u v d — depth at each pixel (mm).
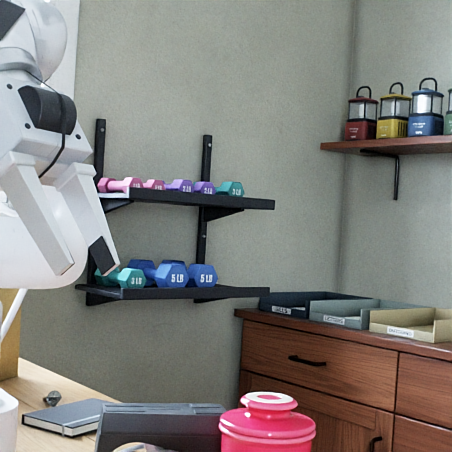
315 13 2499
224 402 2331
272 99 2397
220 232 2290
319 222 2555
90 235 713
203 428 879
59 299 1966
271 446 738
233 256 2326
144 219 2118
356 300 2271
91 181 739
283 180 2442
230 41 2280
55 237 649
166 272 1894
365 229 2544
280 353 2183
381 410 1888
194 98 2207
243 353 2312
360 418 1938
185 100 2187
